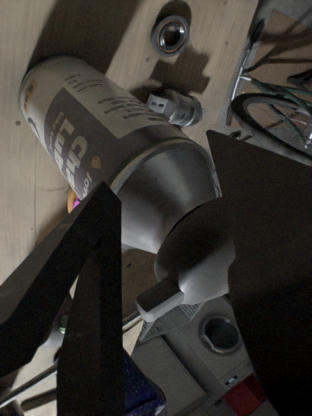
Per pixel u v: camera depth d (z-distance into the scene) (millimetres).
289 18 1562
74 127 148
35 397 525
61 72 178
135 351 2858
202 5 235
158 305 109
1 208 248
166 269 114
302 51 1814
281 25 1565
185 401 2566
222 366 2718
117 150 130
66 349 85
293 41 1706
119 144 131
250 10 265
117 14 203
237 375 2667
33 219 277
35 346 63
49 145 167
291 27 1618
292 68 1866
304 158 925
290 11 1536
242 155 65
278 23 1543
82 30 197
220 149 74
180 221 122
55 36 189
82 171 140
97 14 195
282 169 53
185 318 2929
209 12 243
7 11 161
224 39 272
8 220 260
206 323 3012
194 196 125
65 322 294
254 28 1481
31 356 61
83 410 74
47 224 290
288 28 1610
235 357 2819
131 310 509
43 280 71
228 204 53
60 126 156
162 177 125
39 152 239
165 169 125
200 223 111
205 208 115
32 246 296
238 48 288
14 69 187
